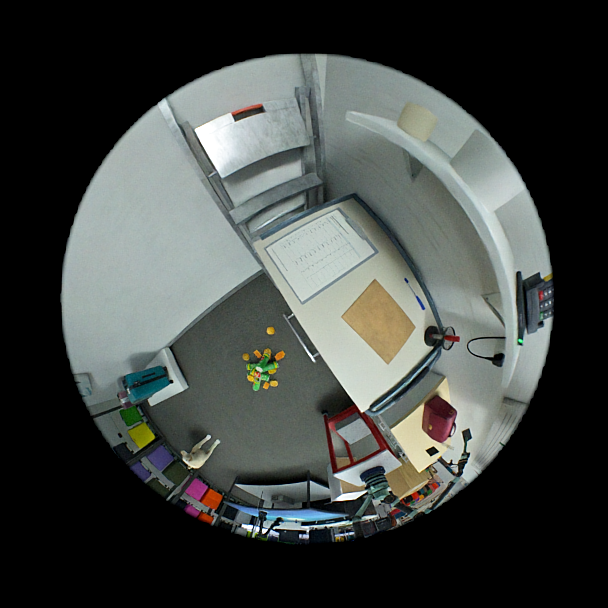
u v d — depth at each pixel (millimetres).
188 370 1205
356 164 348
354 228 421
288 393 1198
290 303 404
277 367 1189
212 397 1170
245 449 1060
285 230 433
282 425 1141
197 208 381
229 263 880
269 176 455
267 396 1191
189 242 495
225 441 1068
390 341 384
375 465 375
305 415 1162
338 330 394
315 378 1218
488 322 179
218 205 344
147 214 216
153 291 510
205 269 751
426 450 338
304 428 1136
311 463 1035
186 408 1120
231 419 1135
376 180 340
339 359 384
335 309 402
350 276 413
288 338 1267
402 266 418
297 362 1239
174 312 841
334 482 653
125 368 595
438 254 307
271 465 1017
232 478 877
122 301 317
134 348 623
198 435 1050
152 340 830
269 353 1218
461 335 312
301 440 1108
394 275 414
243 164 269
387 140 180
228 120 122
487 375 168
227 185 382
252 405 1172
